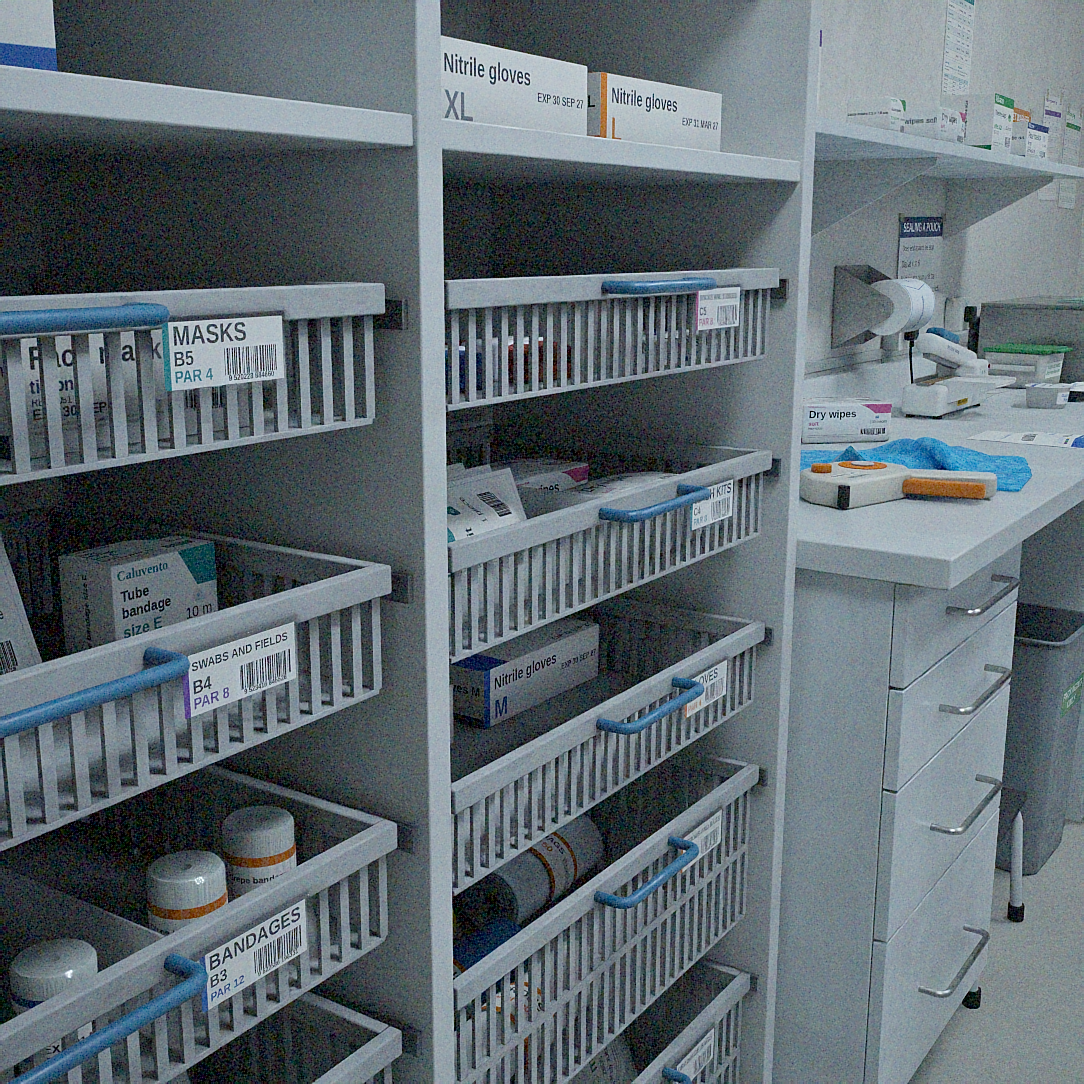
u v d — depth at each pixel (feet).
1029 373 10.525
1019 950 7.895
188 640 2.724
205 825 3.757
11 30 2.445
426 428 3.206
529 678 5.086
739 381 5.121
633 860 4.493
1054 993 7.445
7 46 2.445
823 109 8.491
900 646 5.142
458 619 3.538
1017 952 7.873
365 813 3.434
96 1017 2.649
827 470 6.003
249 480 3.566
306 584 3.355
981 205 10.528
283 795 3.549
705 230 5.086
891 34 9.286
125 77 3.552
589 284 3.812
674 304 4.300
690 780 5.579
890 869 5.337
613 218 5.300
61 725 3.038
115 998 2.683
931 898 5.876
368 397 3.130
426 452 3.218
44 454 2.562
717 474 4.653
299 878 3.099
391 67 3.055
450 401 3.401
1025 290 13.006
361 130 2.909
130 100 2.404
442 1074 3.615
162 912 3.043
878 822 5.324
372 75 3.089
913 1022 5.888
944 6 10.101
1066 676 8.563
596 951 4.415
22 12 2.454
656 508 4.050
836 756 5.375
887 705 5.224
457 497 4.055
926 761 5.546
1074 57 13.430
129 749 2.896
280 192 3.316
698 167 4.192
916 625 5.199
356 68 3.112
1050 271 13.709
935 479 6.055
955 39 10.386
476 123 3.241
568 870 5.439
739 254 5.026
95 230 3.731
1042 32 12.370
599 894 4.289
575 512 3.905
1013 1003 7.346
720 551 4.812
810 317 8.736
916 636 5.216
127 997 2.709
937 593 5.376
